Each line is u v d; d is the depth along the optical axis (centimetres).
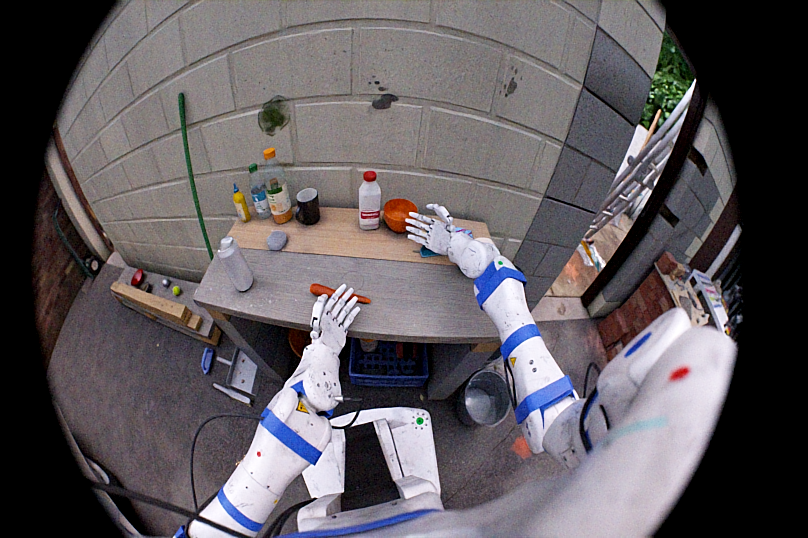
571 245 93.2
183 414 84.2
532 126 59.4
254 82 53.3
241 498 17.0
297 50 48.1
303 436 27.3
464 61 49.6
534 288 118.5
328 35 45.8
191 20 30.6
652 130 192.5
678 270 72.7
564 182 71.1
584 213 79.0
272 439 23.9
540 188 75.5
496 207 84.6
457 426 103.7
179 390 92.4
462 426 103.6
